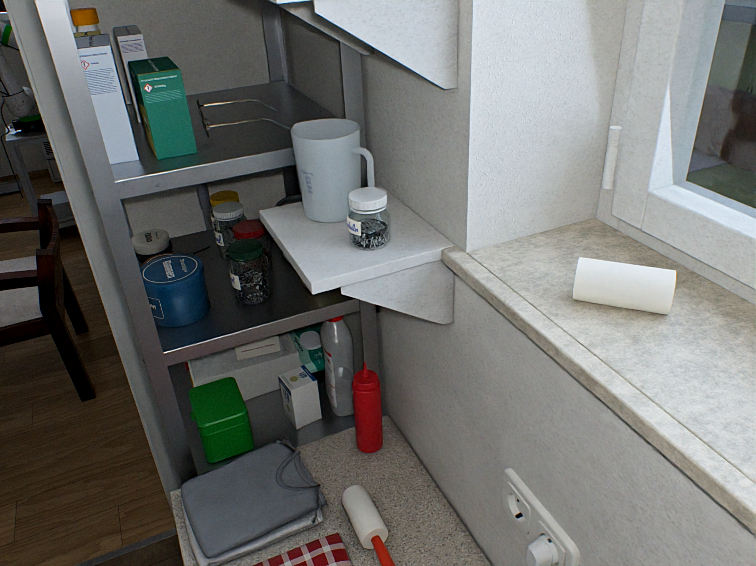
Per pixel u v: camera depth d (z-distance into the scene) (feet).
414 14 2.231
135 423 8.624
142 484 7.687
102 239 4.953
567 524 2.512
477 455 3.155
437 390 3.430
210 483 3.737
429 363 3.438
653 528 2.020
